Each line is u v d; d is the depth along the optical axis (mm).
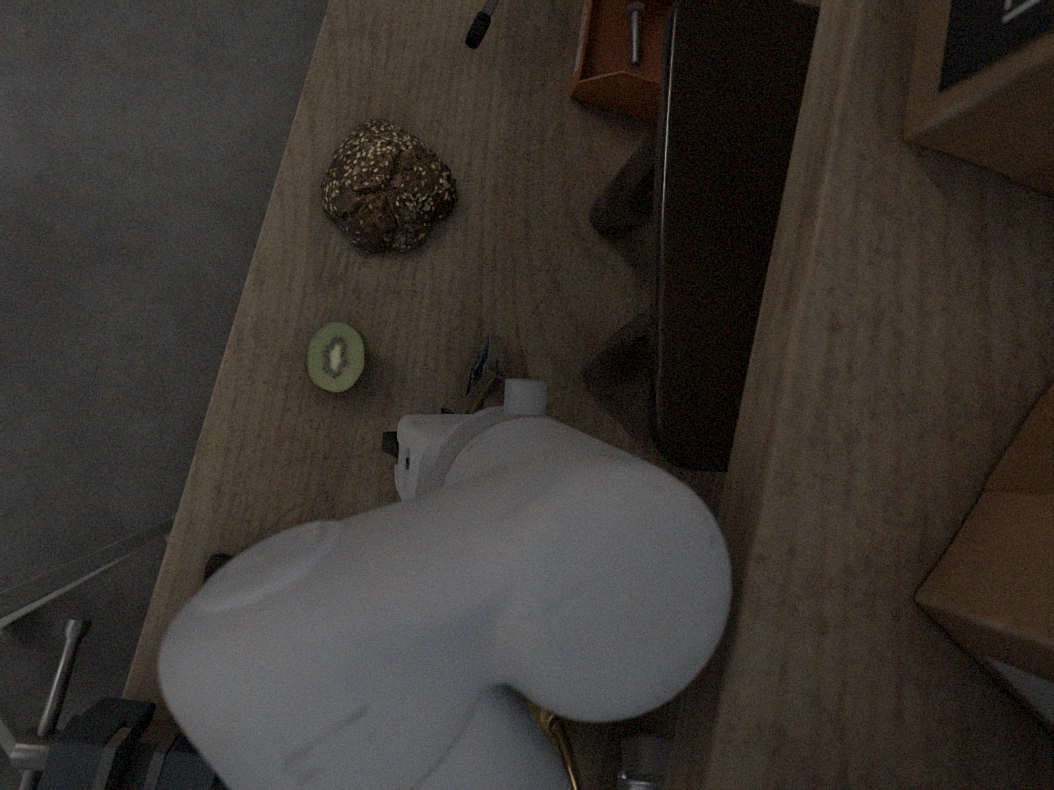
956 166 218
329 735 132
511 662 149
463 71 558
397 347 532
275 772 132
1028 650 172
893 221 211
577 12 588
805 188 214
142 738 419
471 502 160
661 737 536
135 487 1277
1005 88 178
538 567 145
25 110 1261
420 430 301
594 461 161
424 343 538
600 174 586
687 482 592
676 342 363
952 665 208
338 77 531
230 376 499
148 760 417
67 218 1270
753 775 188
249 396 502
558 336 568
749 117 382
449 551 147
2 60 1255
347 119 531
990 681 211
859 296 206
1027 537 187
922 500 208
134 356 1287
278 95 1381
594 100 579
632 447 580
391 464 527
